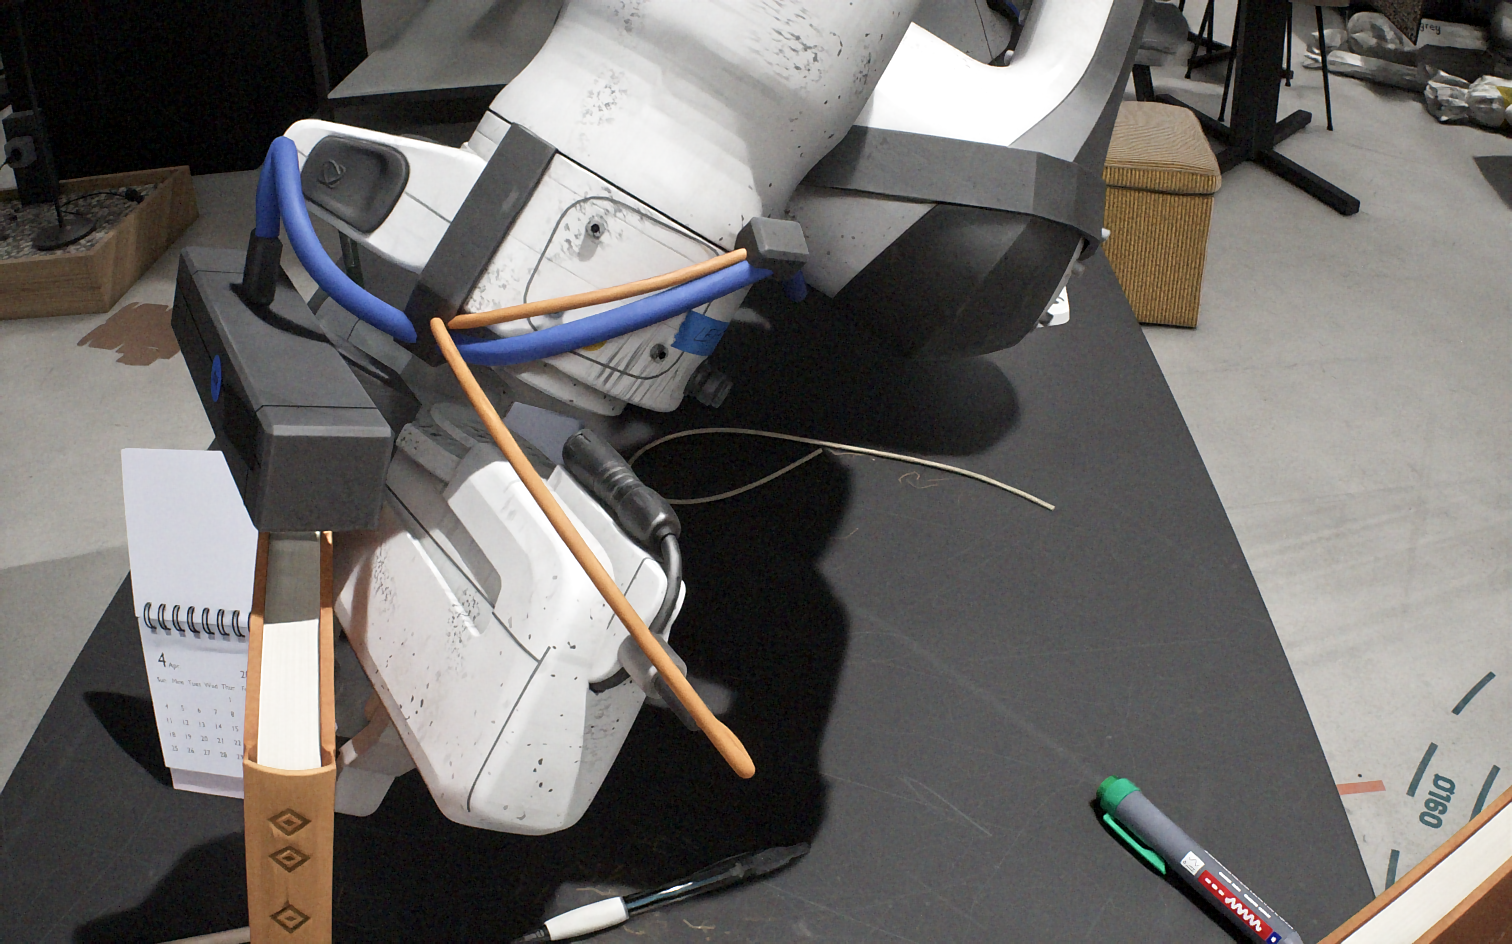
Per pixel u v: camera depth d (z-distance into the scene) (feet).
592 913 1.720
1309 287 9.026
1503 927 1.048
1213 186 7.795
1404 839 4.693
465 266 1.015
